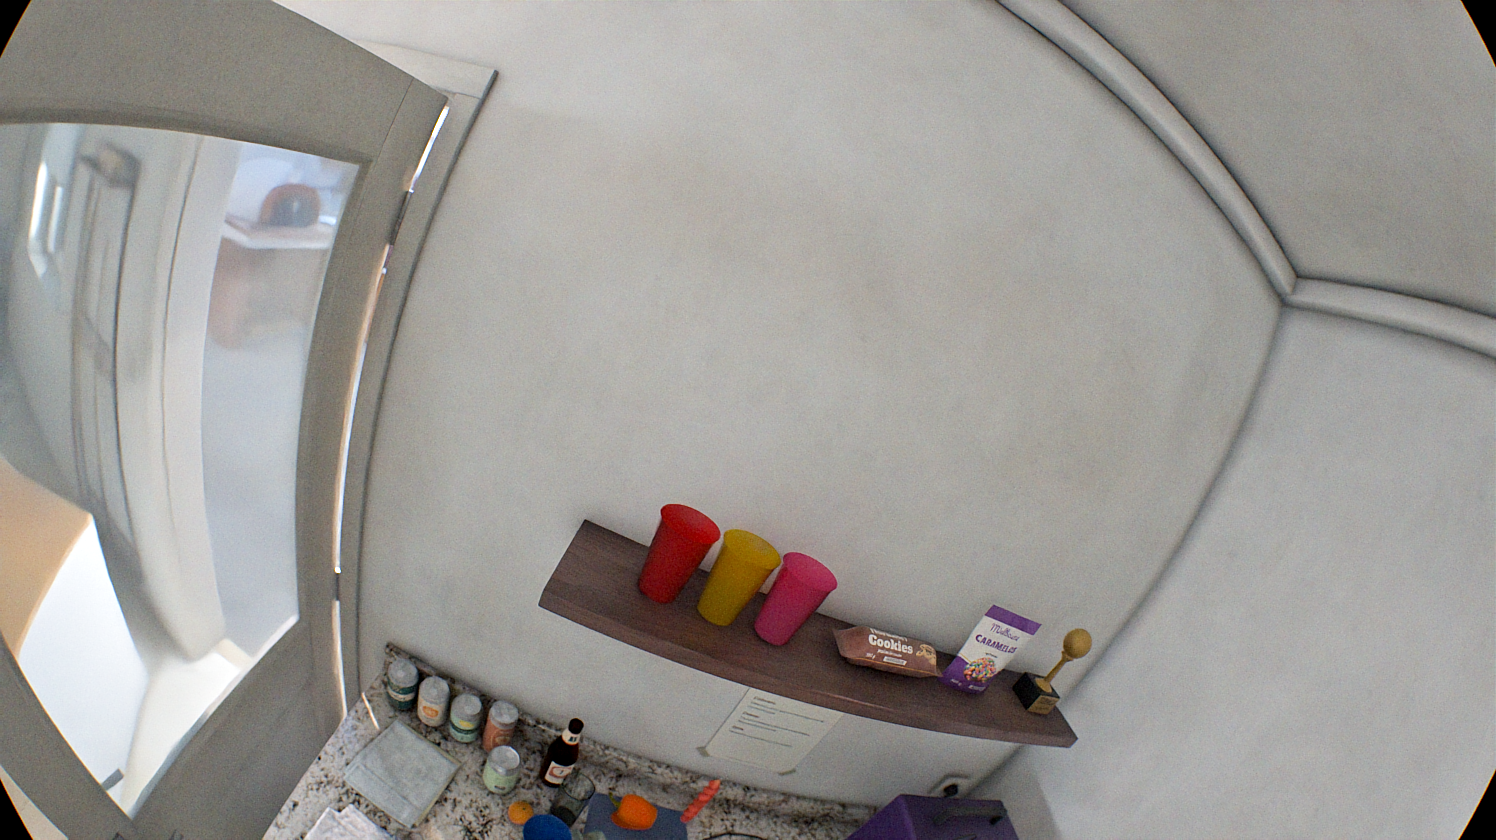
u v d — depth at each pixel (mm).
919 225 638
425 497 729
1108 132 590
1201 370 703
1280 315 672
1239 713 484
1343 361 485
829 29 557
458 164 592
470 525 744
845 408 706
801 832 913
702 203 625
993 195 625
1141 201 621
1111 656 856
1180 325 679
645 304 659
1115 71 517
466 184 601
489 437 704
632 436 709
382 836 477
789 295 661
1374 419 390
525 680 839
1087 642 708
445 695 758
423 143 563
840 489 739
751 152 608
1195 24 340
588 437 708
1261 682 472
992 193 624
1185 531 801
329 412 617
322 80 315
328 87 330
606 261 642
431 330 656
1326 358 532
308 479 604
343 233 499
